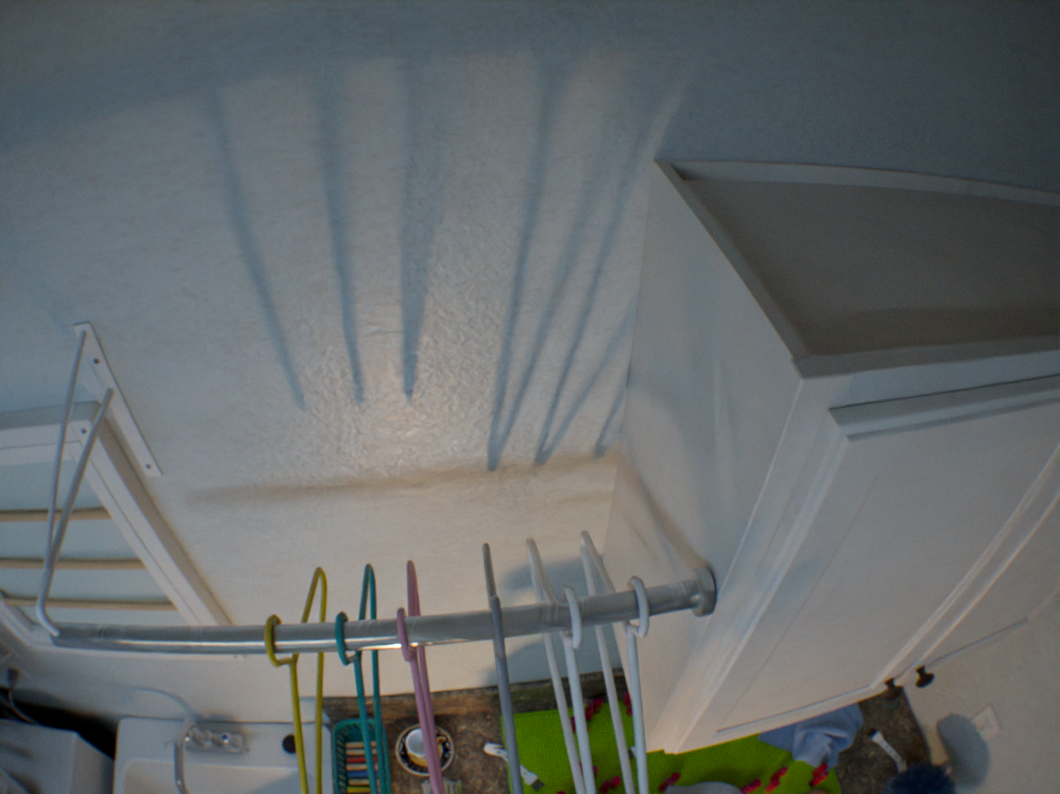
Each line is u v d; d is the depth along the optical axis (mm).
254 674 1138
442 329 673
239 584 924
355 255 600
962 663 1095
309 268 600
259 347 649
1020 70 529
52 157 458
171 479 754
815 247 507
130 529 760
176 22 415
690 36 500
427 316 660
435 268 624
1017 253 536
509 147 553
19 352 584
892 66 529
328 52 466
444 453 794
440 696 1251
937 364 370
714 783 1132
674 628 652
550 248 629
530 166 568
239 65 456
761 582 487
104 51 411
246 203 542
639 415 725
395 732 1278
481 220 598
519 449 809
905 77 537
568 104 533
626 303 687
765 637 546
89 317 580
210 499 789
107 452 665
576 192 592
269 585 933
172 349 629
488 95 517
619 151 570
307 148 520
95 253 535
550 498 882
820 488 405
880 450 383
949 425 381
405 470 804
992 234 561
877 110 562
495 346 698
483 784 1198
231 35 436
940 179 616
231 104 477
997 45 508
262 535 851
